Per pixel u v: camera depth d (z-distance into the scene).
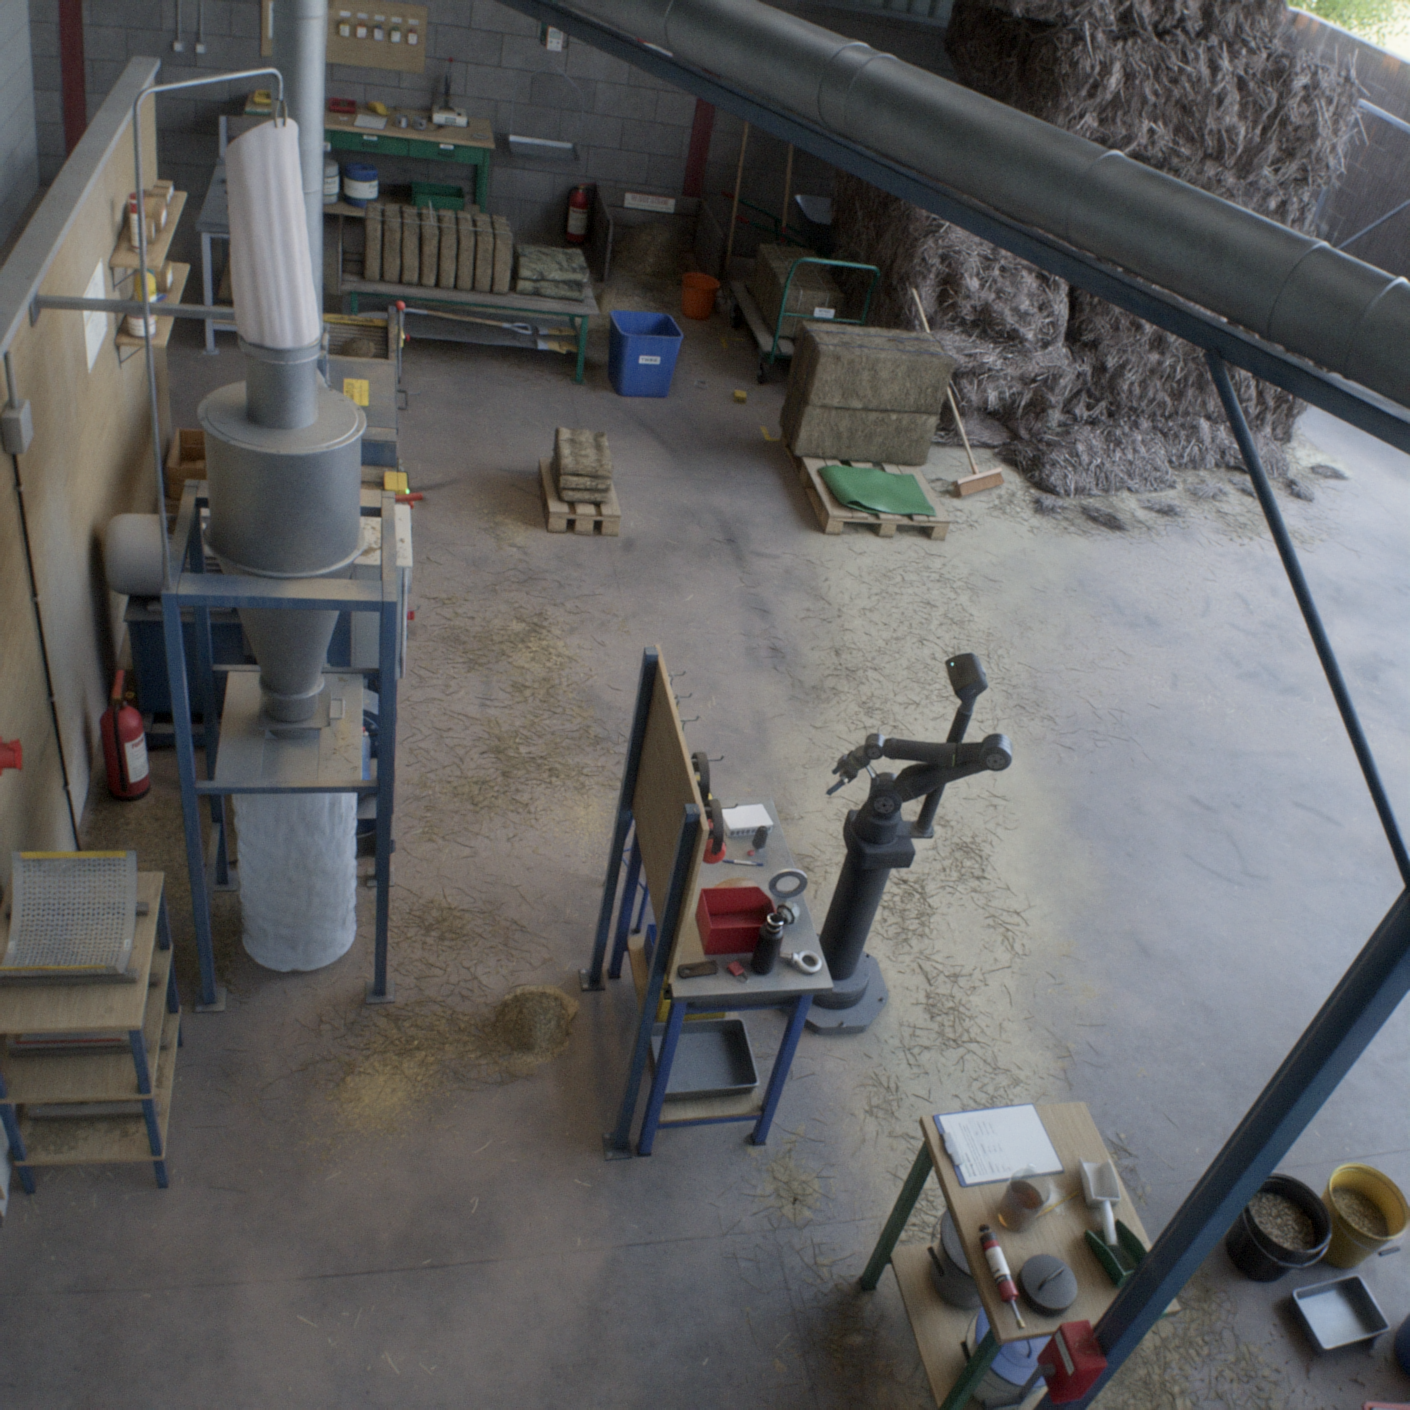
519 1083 4.456
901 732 6.457
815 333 8.050
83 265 4.662
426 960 4.780
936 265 8.720
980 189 2.160
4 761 3.505
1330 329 1.810
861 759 4.340
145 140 5.818
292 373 3.355
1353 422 1.881
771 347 9.193
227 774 3.923
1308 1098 2.256
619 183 10.769
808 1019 4.860
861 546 7.848
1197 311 2.028
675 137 10.639
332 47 9.610
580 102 10.301
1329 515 9.585
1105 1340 2.819
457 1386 3.638
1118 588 8.074
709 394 9.095
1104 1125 4.817
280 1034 4.419
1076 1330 2.853
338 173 9.899
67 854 3.625
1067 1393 2.856
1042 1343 3.641
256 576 3.564
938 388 8.224
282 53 3.622
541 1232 4.056
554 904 5.117
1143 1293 2.686
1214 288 1.916
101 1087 3.595
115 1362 3.467
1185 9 8.279
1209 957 5.635
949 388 9.102
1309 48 13.375
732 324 10.080
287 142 3.106
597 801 5.626
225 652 5.247
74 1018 3.400
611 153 10.604
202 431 6.982
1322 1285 4.377
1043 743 6.628
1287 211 9.066
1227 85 8.440
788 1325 3.980
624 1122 4.229
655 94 10.392
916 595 7.526
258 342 3.290
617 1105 4.465
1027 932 5.526
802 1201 4.320
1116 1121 4.842
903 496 8.135
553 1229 4.071
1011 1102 4.808
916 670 6.917
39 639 4.186
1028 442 9.178
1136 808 6.358
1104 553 8.404
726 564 7.377
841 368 7.952
